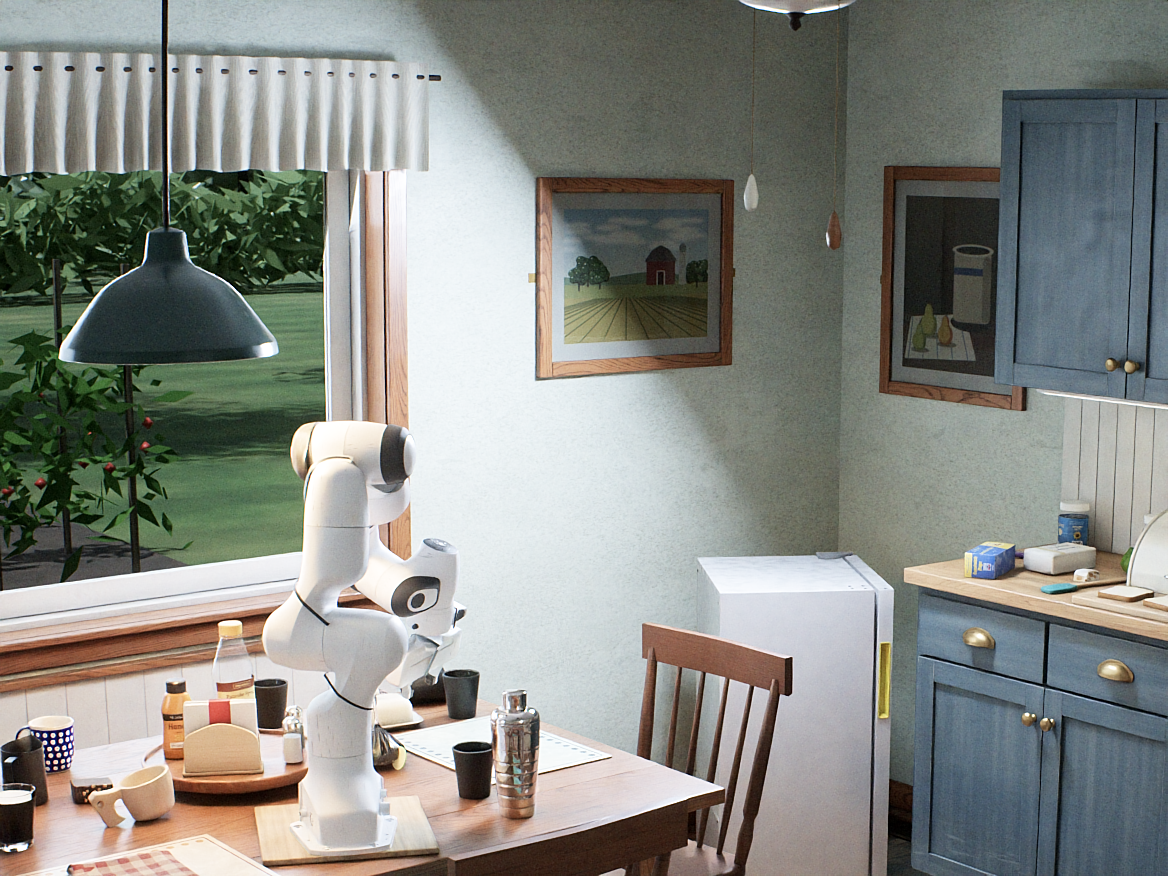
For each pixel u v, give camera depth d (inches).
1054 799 188.27
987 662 192.38
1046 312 195.32
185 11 169.97
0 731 167.73
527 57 197.00
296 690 189.11
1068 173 190.95
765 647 197.04
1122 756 181.90
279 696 155.54
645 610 220.03
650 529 218.69
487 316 198.99
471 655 204.32
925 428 226.63
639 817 120.63
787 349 228.78
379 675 128.13
